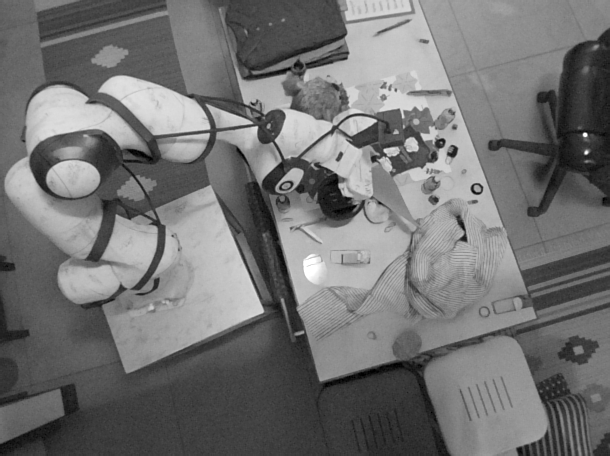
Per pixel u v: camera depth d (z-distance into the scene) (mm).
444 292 1083
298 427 1831
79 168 580
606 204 1954
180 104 672
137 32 2188
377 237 1231
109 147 612
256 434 1828
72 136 578
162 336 1194
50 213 674
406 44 1343
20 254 1986
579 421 1670
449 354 1381
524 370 1367
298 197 1256
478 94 2104
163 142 667
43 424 1753
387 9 1362
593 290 1917
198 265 1230
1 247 1994
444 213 1200
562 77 1586
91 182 602
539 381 1848
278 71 1322
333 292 1186
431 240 1113
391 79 1318
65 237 718
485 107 2091
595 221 1979
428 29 1352
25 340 1913
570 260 1943
